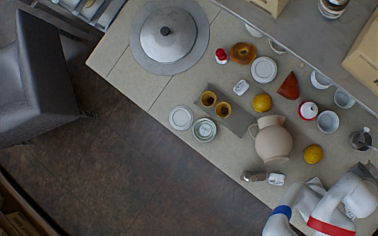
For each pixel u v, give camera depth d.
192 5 1.388
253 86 1.326
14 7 2.700
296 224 1.272
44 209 2.565
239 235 2.206
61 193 2.528
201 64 1.377
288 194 0.986
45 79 1.889
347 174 0.788
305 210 1.007
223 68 1.355
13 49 2.109
